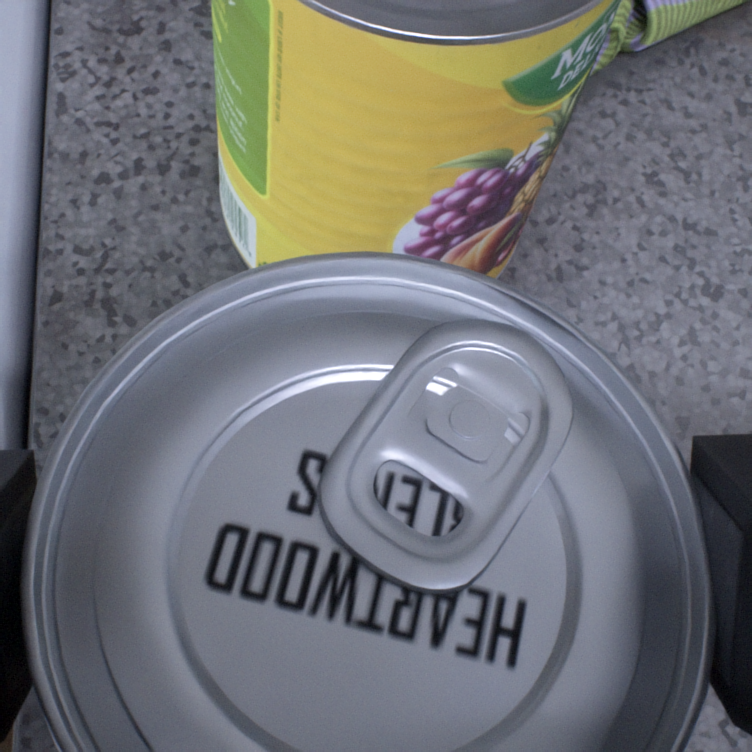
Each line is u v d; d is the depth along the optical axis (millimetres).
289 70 184
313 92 185
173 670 114
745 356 264
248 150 217
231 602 118
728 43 304
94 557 118
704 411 257
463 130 188
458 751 114
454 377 130
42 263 257
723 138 290
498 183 211
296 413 128
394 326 133
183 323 131
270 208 227
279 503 123
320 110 188
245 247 254
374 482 125
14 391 264
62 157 270
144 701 112
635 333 264
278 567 120
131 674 113
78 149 271
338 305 134
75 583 117
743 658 113
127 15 289
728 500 116
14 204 284
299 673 116
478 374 130
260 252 248
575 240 273
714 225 279
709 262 274
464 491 124
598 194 279
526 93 185
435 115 183
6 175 287
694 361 262
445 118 184
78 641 115
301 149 202
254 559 120
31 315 277
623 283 269
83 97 277
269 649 116
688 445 253
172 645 115
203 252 262
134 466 123
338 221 217
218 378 128
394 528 122
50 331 250
